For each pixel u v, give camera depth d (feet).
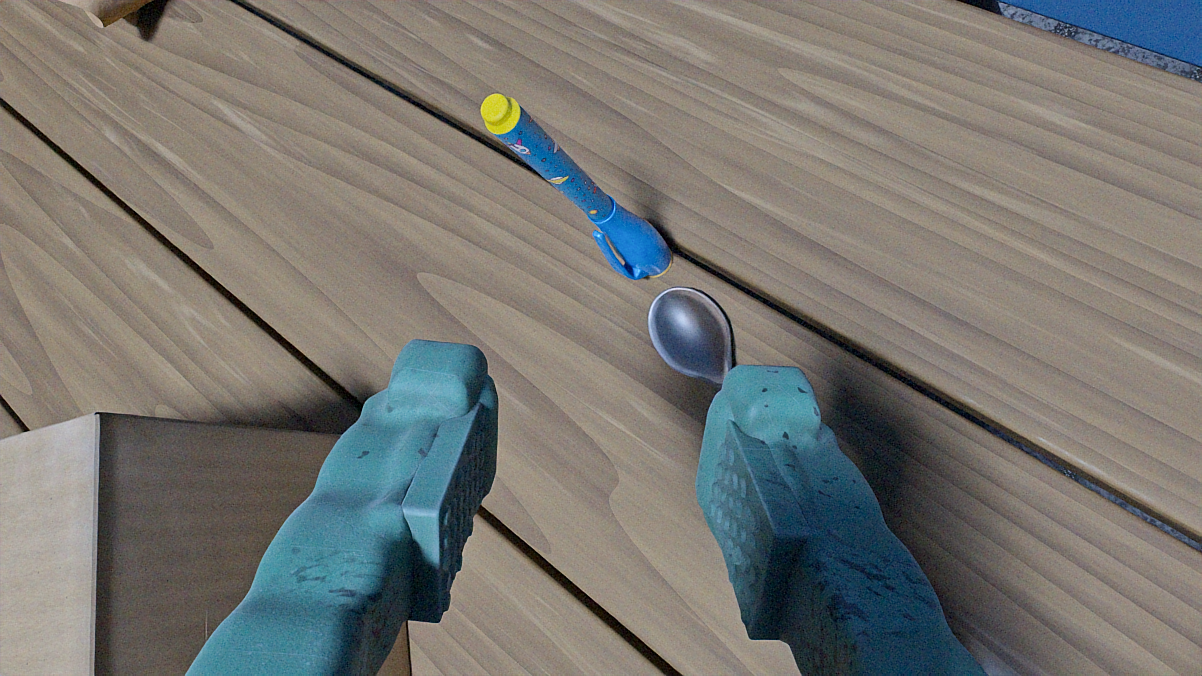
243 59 1.503
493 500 1.115
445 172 1.266
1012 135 0.954
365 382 1.241
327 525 0.333
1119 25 0.898
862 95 1.034
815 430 0.423
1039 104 0.950
